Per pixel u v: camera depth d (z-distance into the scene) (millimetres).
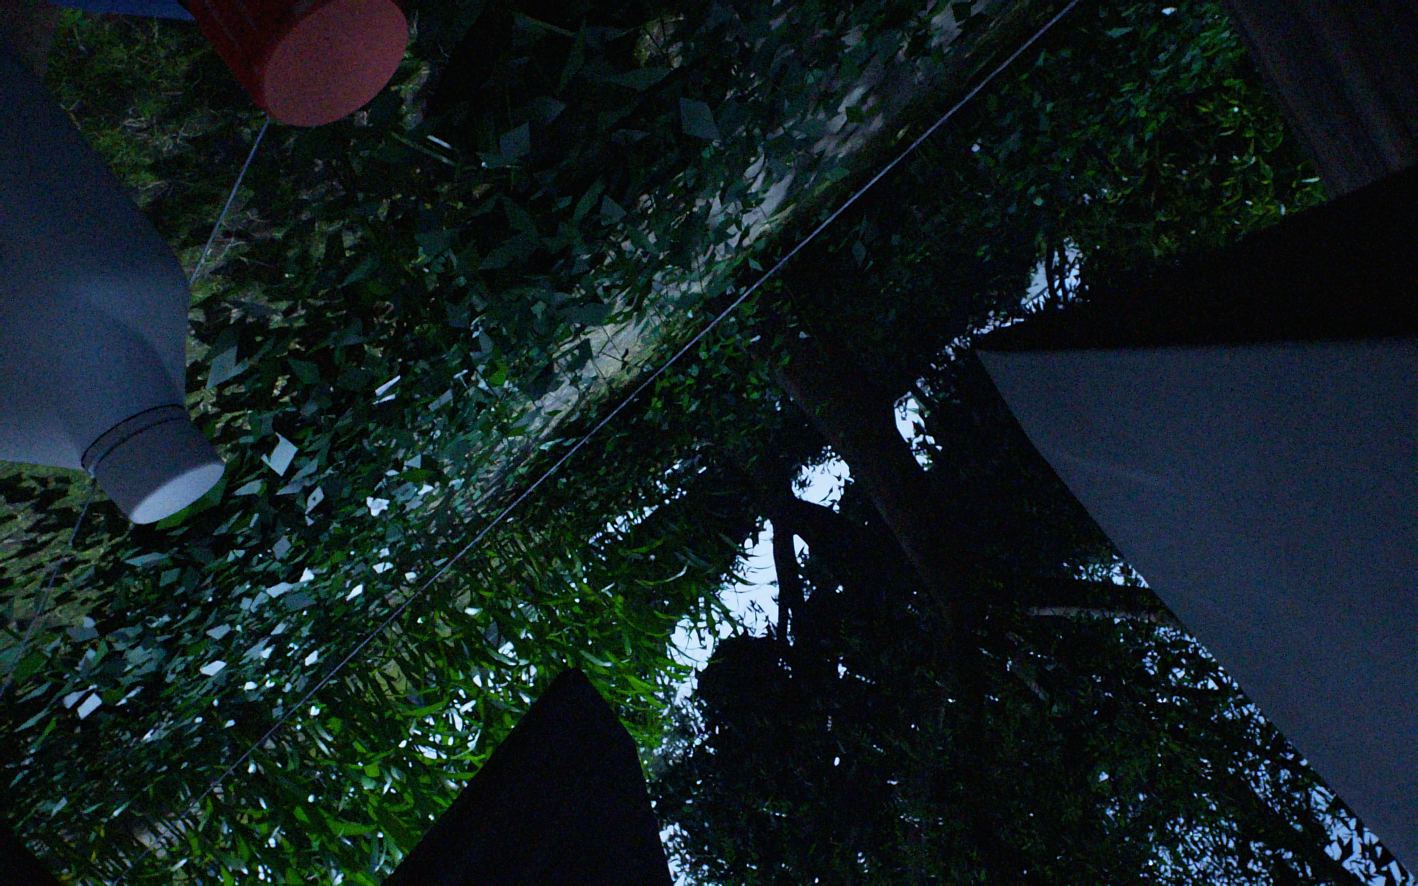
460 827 65
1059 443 71
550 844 73
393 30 171
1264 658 56
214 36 158
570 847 75
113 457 287
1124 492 62
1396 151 318
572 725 86
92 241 269
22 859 1556
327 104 176
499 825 68
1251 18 331
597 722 91
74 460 290
